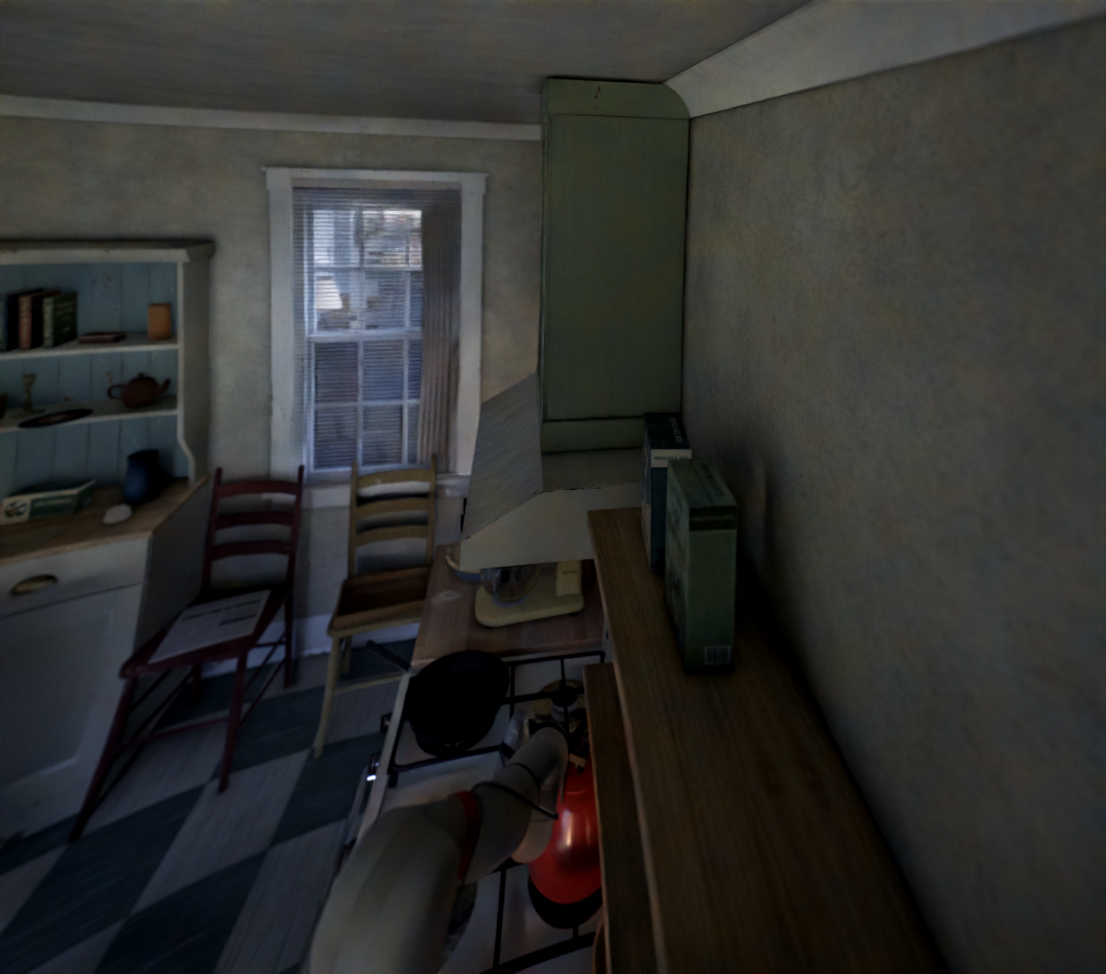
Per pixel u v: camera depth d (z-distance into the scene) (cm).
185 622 306.8
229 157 326.7
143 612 298.2
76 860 287.1
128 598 294.6
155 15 99.9
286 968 247.8
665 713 86.7
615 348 154.5
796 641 95.1
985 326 57.5
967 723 61.6
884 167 72.9
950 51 61.5
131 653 296.9
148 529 292.3
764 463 106.6
